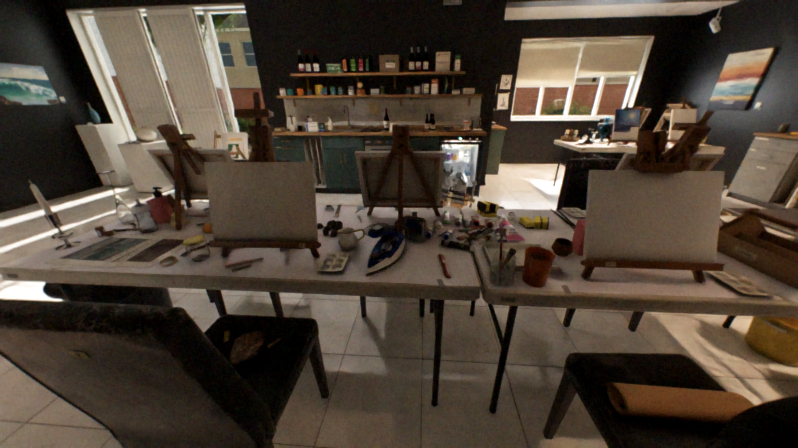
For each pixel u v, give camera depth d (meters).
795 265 0.866
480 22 3.599
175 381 0.540
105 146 4.311
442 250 1.099
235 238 1.026
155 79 4.225
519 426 1.168
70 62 4.174
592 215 0.885
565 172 1.752
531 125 5.724
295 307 1.859
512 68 5.323
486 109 4.023
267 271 0.971
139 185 4.207
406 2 3.568
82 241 1.194
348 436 1.138
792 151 3.201
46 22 3.901
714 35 4.478
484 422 1.184
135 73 4.208
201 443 0.733
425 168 1.263
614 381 0.853
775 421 0.376
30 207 3.697
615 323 1.704
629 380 0.856
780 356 1.422
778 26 3.664
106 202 3.863
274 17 3.745
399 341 1.587
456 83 3.915
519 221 1.341
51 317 0.477
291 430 1.160
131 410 0.635
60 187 4.092
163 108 4.384
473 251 1.104
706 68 4.593
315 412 1.227
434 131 3.769
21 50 3.666
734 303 0.817
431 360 1.469
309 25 3.753
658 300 0.832
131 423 0.695
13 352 0.525
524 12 4.584
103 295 1.434
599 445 1.102
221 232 1.024
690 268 0.858
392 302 1.899
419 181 1.315
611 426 0.747
